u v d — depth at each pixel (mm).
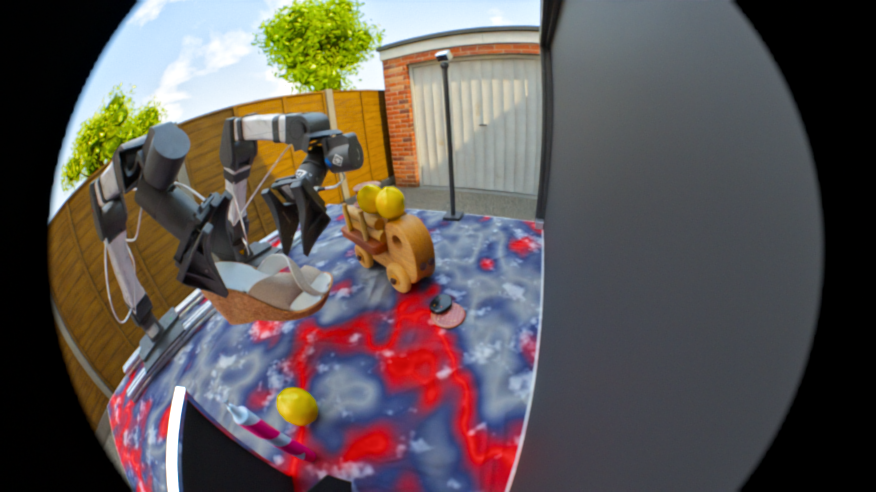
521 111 2730
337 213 989
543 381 261
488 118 2958
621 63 88
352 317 477
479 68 2613
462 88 2854
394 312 486
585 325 159
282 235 374
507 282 540
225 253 291
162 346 299
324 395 322
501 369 355
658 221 73
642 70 66
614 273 121
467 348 399
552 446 134
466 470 221
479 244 690
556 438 134
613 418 71
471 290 528
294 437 249
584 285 185
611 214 136
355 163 403
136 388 167
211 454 72
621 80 95
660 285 67
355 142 398
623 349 87
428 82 2971
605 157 148
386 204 440
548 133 605
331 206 1077
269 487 122
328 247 739
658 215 73
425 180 3858
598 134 162
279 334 432
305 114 359
